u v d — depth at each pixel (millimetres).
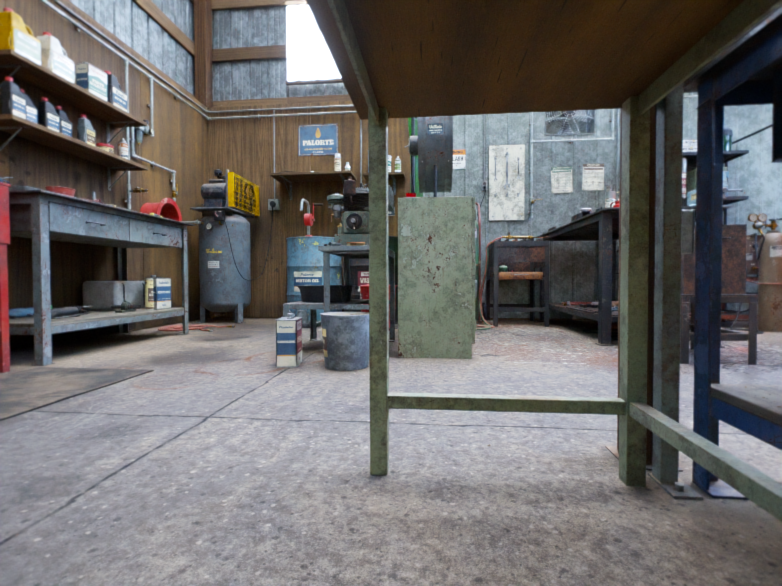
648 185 892
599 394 1640
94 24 3324
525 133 4605
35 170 2832
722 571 646
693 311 2670
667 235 898
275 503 847
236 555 687
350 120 4801
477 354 2524
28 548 707
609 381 1848
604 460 1043
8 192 2080
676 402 904
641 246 897
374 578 633
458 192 4695
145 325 3907
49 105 2757
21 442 1172
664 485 903
